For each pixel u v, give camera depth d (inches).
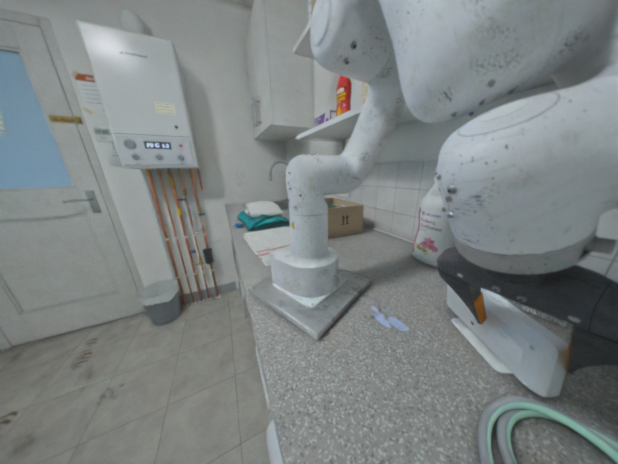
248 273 20.23
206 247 65.55
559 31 3.89
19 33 39.89
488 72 4.53
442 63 4.71
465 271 7.97
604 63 3.95
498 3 3.91
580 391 9.04
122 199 54.25
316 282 14.45
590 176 3.54
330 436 7.67
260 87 47.24
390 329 12.77
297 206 13.59
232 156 63.76
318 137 35.69
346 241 28.93
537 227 4.35
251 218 36.99
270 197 73.34
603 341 5.56
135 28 41.94
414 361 10.61
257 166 68.16
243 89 60.07
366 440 7.53
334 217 29.35
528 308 14.10
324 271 14.42
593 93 3.54
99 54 38.32
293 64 42.99
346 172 14.18
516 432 7.66
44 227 49.29
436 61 4.77
